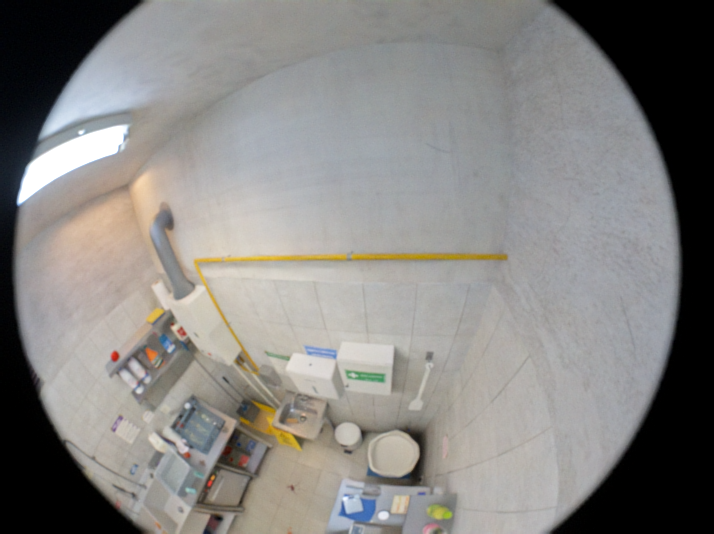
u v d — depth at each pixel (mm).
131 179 789
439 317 741
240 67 331
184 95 336
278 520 779
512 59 197
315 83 432
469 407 634
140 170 732
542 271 327
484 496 225
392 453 1134
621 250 92
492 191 474
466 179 482
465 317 711
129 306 903
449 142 444
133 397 729
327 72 407
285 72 419
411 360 914
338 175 571
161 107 320
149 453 593
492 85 310
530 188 346
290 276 820
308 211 654
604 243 132
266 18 164
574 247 214
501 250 550
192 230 842
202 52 192
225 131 555
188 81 278
